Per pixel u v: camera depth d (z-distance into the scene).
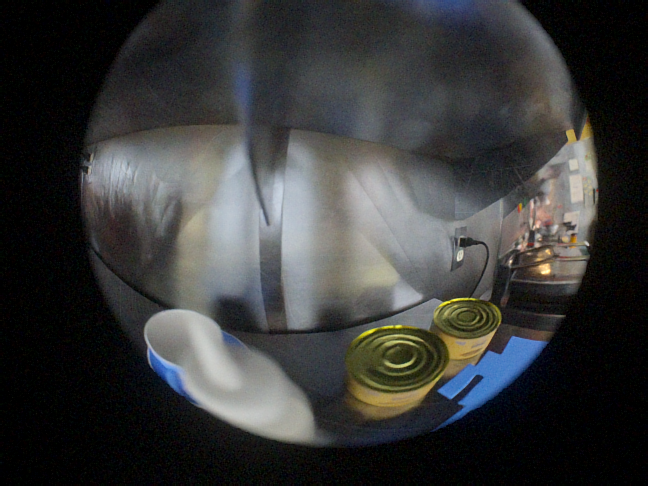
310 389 0.070
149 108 0.088
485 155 0.246
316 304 0.205
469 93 0.109
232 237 0.182
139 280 0.086
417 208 0.285
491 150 0.221
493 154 0.226
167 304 0.109
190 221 0.162
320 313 0.205
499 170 0.213
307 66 0.110
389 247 0.255
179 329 0.064
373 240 0.247
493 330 0.070
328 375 0.096
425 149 0.276
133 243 0.099
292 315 0.191
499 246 0.444
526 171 0.150
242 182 0.196
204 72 0.086
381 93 0.143
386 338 0.132
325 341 0.166
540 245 0.434
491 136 0.174
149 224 0.127
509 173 0.189
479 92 0.101
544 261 0.115
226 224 0.182
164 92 0.082
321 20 0.064
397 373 0.071
